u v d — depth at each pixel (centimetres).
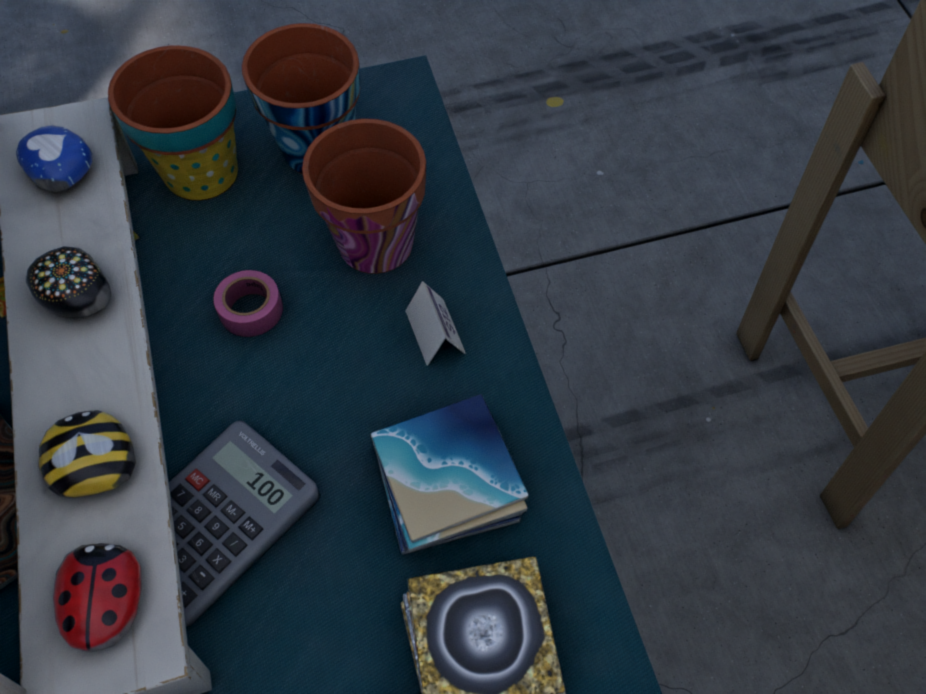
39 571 73.5
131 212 100.8
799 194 147.2
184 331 93.5
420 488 81.8
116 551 72.1
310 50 100.3
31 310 85.1
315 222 100.2
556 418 88.7
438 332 89.5
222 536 81.4
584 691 76.7
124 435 77.1
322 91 103.3
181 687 74.2
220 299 92.4
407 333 93.4
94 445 75.8
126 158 101.4
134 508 75.9
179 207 101.2
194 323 94.0
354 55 96.0
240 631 79.1
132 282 86.6
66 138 91.1
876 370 158.4
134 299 85.7
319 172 92.4
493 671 74.3
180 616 71.7
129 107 96.7
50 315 84.9
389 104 108.6
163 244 98.8
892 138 126.2
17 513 75.8
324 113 94.2
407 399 89.7
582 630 79.0
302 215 100.7
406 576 81.2
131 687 69.3
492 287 96.1
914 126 121.7
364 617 79.6
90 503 76.1
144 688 69.3
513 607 76.7
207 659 78.0
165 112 100.5
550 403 89.5
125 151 100.6
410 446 83.7
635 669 77.5
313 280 96.6
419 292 92.3
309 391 90.2
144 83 97.8
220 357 92.1
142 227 99.9
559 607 79.9
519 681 73.9
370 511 84.1
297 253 98.2
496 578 77.8
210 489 83.2
